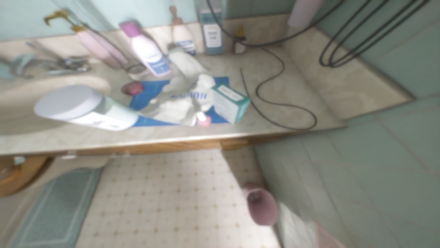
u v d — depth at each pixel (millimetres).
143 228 771
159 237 743
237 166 941
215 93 175
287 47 372
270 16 322
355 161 233
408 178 168
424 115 147
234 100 159
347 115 225
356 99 207
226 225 755
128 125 252
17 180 577
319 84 276
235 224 755
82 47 366
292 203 504
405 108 161
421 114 149
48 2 268
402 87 165
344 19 217
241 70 344
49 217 823
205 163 967
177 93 303
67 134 265
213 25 303
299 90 296
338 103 239
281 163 552
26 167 609
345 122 241
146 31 335
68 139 258
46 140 260
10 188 560
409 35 149
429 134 145
